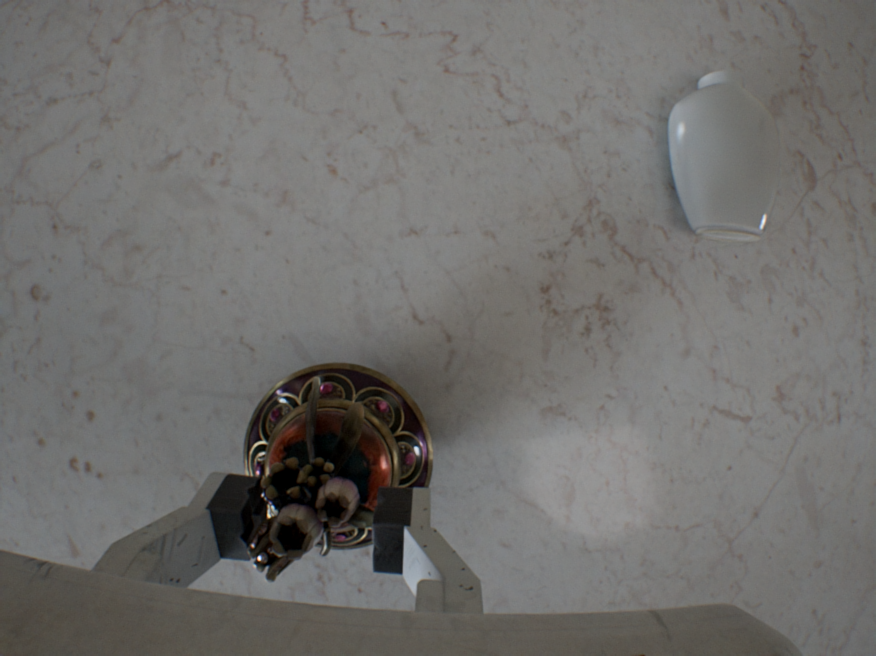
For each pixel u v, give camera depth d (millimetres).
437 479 184
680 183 175
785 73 194
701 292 190
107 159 181
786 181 192
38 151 180
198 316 182
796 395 191
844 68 195
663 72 191
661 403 188
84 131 181
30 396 178
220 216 183
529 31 189
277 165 184
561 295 187
